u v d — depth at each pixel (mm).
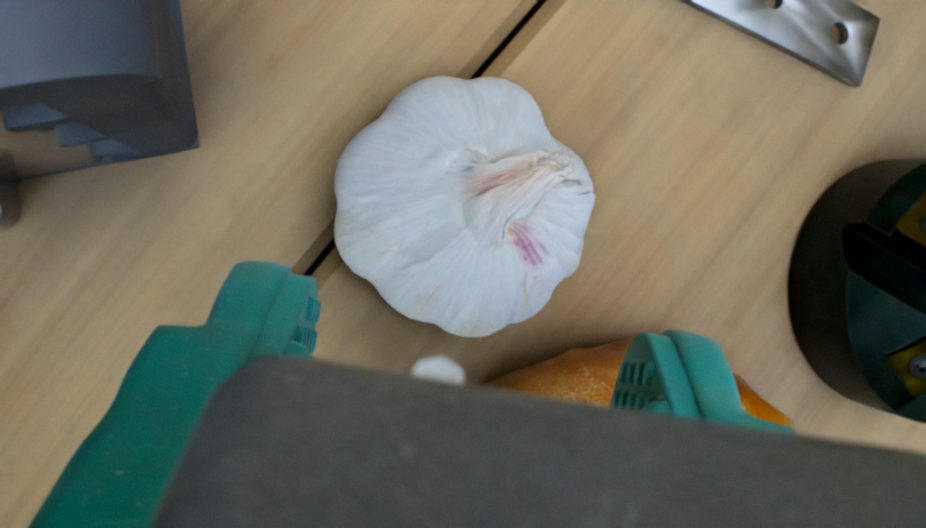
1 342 210
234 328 109
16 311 210
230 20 216
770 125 246
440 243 189
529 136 197
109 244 214
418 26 225
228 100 217
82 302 213
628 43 236
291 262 223
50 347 212
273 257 222
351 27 222
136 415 91
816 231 241
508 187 183
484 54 231
